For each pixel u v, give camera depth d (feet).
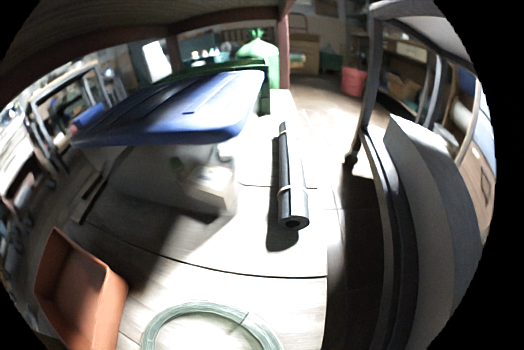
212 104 0.654
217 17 2.058
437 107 0.735
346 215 1.530
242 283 0.698
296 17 6.004
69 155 4.033
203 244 0.883
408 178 0.779
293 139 1.233
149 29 1.744
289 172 0.994
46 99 2.290
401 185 0.858
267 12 1.875
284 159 1.110
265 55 2.900
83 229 0.967
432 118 0.876
